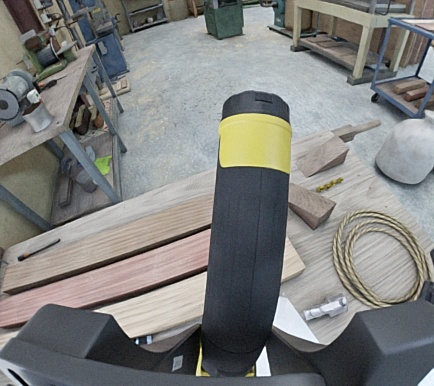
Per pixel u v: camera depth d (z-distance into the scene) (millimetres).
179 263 530
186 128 1875
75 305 490
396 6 1460
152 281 511
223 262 99
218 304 97
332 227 563
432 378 283
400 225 514
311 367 53
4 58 1112
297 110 1824
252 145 101
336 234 540
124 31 5101
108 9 4516
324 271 498
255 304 93
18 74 845
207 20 3393
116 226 671
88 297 501
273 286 97
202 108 2032
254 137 101
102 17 3258
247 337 94
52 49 1268
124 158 1769
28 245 674
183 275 524
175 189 725
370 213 555
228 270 97
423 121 958
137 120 2095
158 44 3739
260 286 94
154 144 1812
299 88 2046
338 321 422
